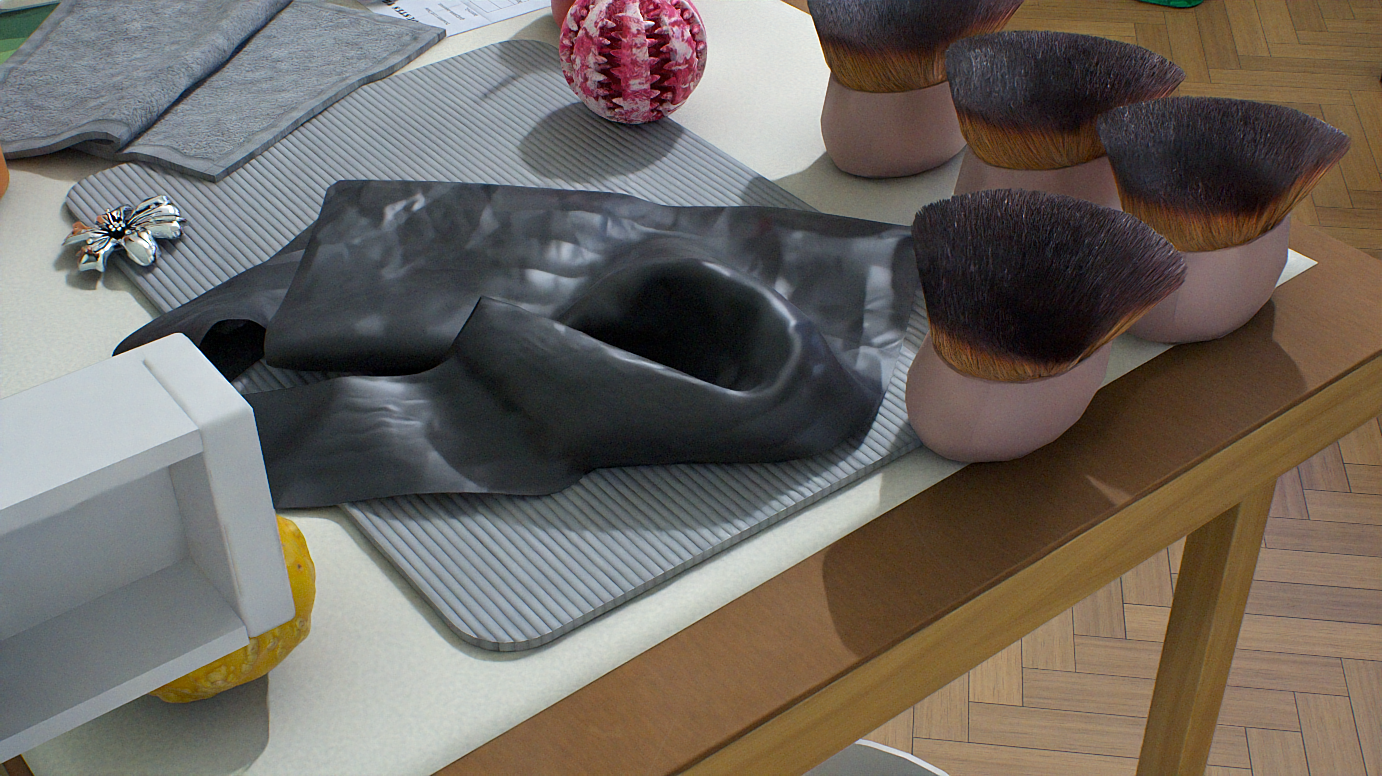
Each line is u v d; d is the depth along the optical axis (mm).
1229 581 813
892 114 761
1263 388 658
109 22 912
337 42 900
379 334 645
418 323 647
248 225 754
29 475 176
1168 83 695
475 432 616
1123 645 1656
